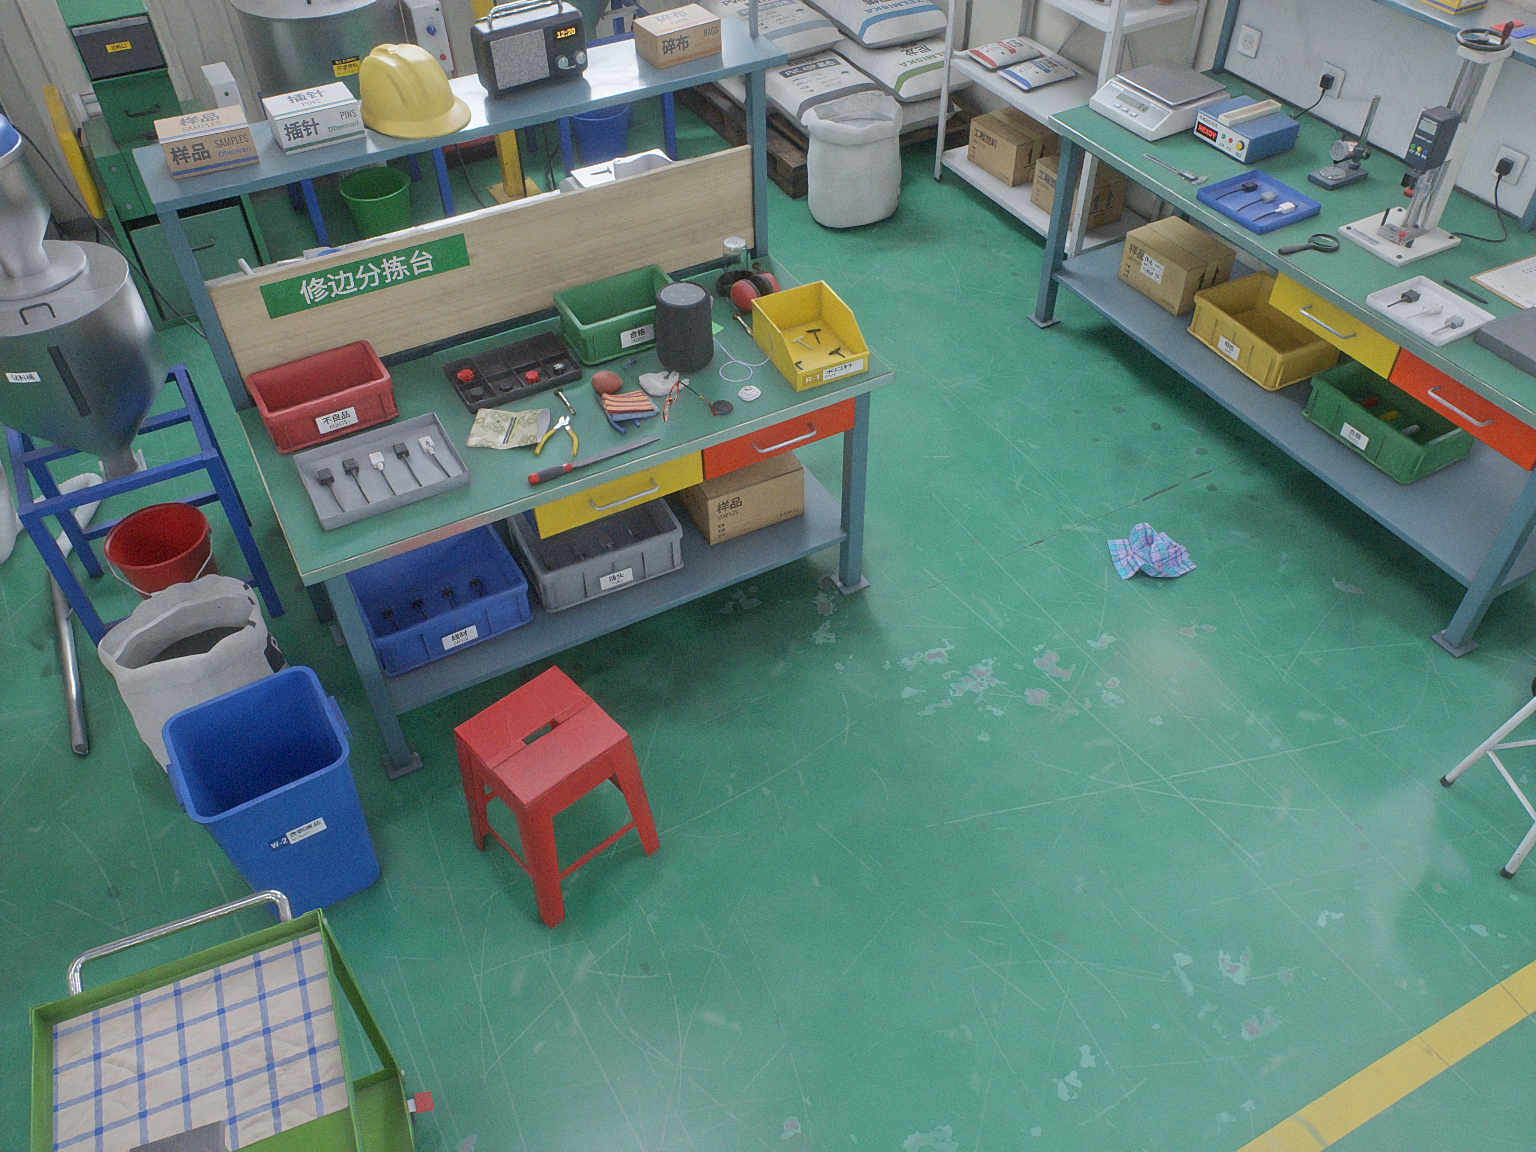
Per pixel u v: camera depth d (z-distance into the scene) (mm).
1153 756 3264
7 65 4815
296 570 3820
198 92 5183
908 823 3132
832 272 4969
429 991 2840
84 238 5254
